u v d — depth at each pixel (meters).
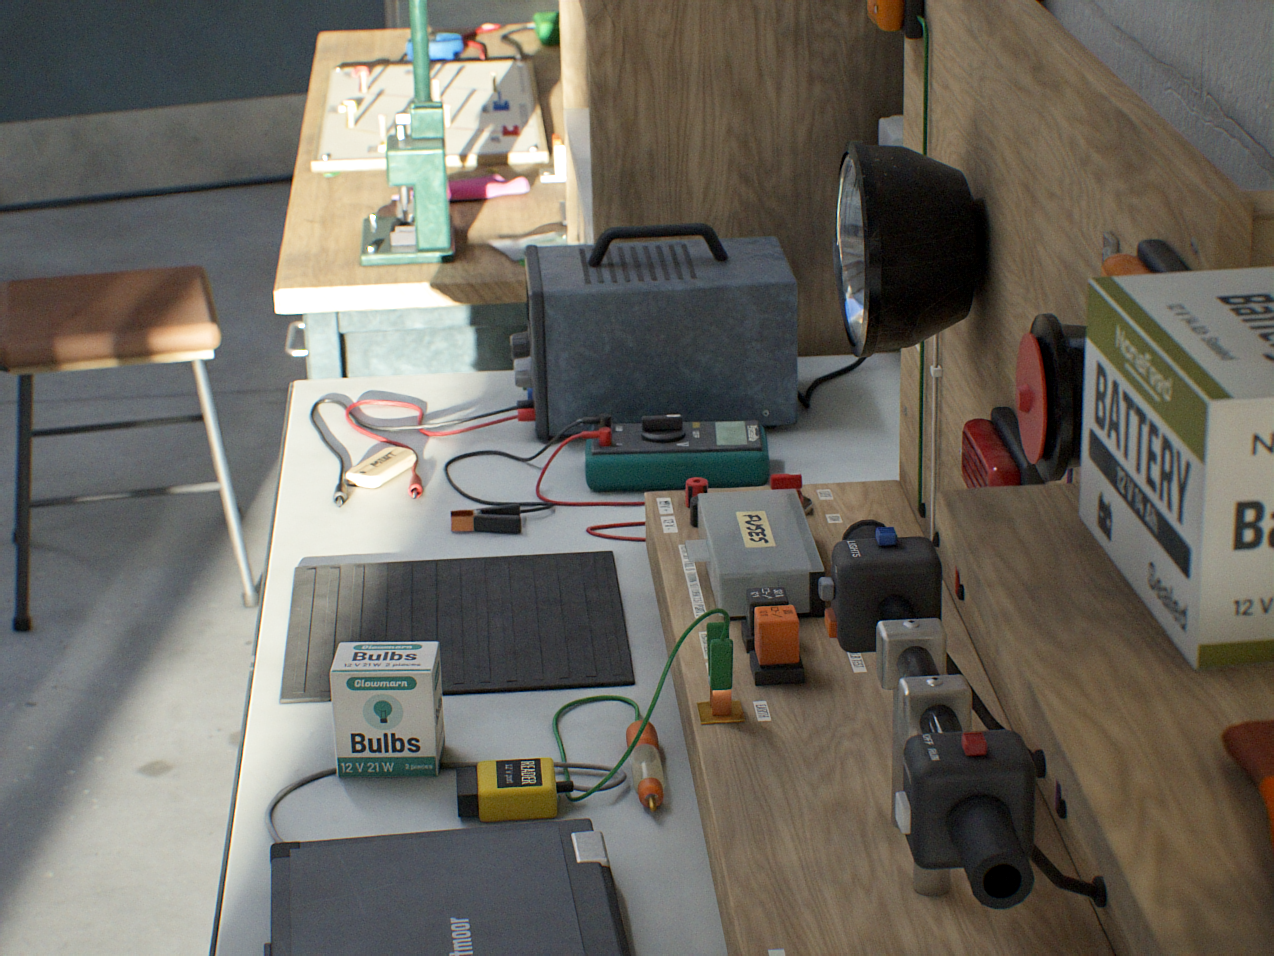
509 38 4.681
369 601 2.116
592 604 2.100
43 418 5.164
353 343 3.429
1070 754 0.969
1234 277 1.133
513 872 1.653
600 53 2.569
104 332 4.123
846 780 1.718
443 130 3.398
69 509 4.717
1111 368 1.113
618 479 2.323
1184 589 1.036
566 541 2.231
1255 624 1.027
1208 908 0.866
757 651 1.854
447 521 2.279
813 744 1.766
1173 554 1.047
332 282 3.347
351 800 1.815
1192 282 1.128
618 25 2.561
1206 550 1.013
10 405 5.239
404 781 1.839
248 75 6.648
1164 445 1.048
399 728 1.830
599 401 2.436
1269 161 1.487
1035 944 1.527
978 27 1.780
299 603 2.115
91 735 3.887
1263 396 0.995
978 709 1.697
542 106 4.200
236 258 6.148
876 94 2.604
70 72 6.501
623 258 2.485
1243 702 1.005
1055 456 1.439
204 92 6.626
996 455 1.660
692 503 2.118
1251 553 1.016
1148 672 1.031
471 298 3.346
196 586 4.385
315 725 1.922
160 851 3.561
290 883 1.647
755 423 2.375
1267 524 1.012
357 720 1.829
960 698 1.533
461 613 2.088
